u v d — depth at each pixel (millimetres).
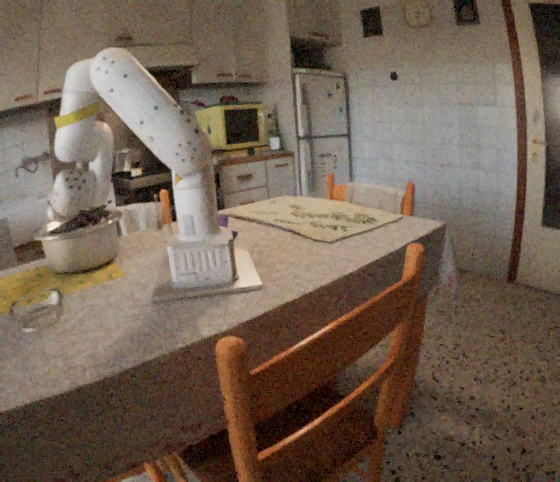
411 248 560
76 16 1612
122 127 2277
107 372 418
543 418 988
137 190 1922
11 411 315
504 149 2002
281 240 922
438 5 2004
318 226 984
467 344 1609
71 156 589
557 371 1216
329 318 680
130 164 2085
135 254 892
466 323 1795
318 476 587
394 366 634
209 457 630
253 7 2417
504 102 1899
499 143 2020
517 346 1491
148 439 463
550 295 1890
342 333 430
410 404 1288
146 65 1928
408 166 2648
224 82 2454
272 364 372
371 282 752
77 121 568
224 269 660
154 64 1964
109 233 815
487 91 1971
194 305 609
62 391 370
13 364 411
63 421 368
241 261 771
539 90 1672
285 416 744
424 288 940
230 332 532
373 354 1662
